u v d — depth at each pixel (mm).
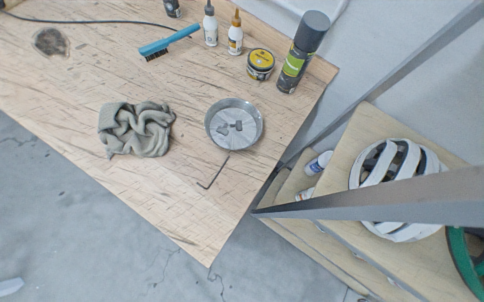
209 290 1092
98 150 416
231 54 568
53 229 1093
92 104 452
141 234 1142
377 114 545
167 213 391
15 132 1248
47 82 455
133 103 468
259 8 539
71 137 418
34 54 476
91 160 406
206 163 441
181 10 607
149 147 413
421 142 531
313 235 784
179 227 385
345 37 468
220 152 455
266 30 561
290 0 476
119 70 495
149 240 1137
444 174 163
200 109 489
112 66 497
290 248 1235
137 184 403
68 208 1138
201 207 405
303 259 1223
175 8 561
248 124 480
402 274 397
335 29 467
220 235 391
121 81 485
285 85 512
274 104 528
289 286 1158
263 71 507
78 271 1042
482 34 343
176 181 416
